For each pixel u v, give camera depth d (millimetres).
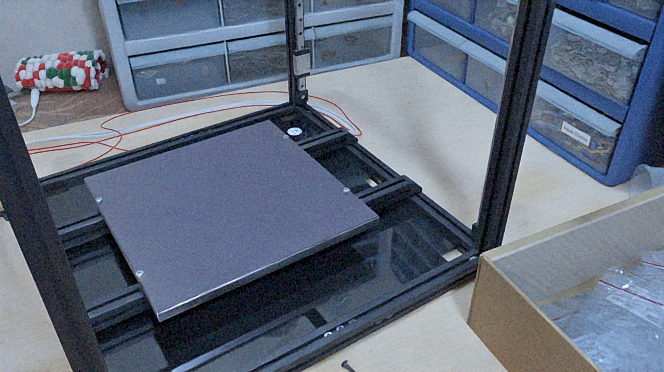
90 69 731
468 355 407
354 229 453
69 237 477
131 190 490
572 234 410
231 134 561
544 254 408
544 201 545
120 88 685
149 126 658
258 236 443
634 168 552
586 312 406
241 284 414
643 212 439
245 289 446
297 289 446
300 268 464
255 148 541
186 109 688
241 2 723
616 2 512
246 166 518
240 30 699
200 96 725
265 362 385
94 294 443
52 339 420
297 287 448
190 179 502
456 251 492
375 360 404
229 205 473
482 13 673
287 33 620
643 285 403
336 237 446
